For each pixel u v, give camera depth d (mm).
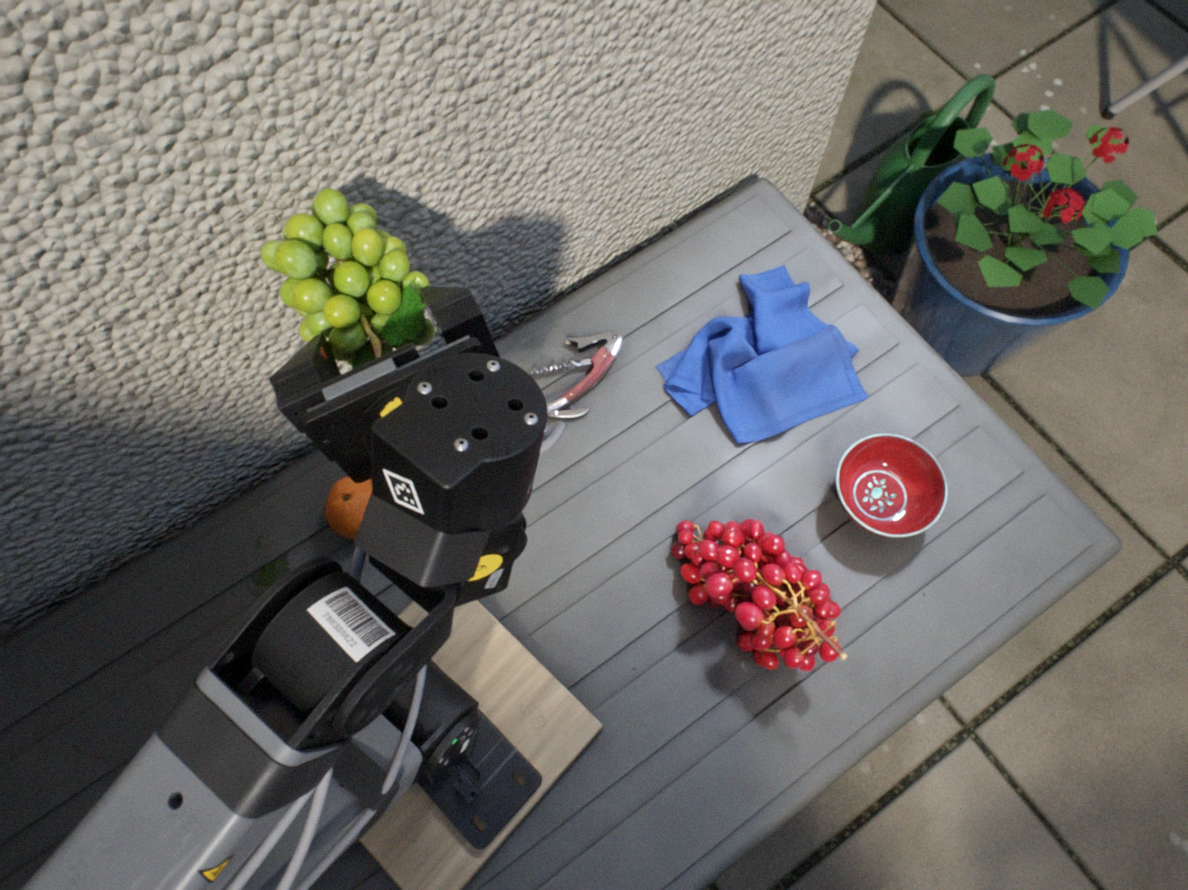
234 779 322
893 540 749
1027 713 1221
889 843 1162
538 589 740
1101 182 1568
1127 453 1368
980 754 1203
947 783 1189
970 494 764
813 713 696
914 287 1292
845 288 852
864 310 838
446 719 547
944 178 1263
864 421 793
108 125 452
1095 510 1333
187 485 771
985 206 1156
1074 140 1606
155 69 443
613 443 794
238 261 586
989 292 1230
